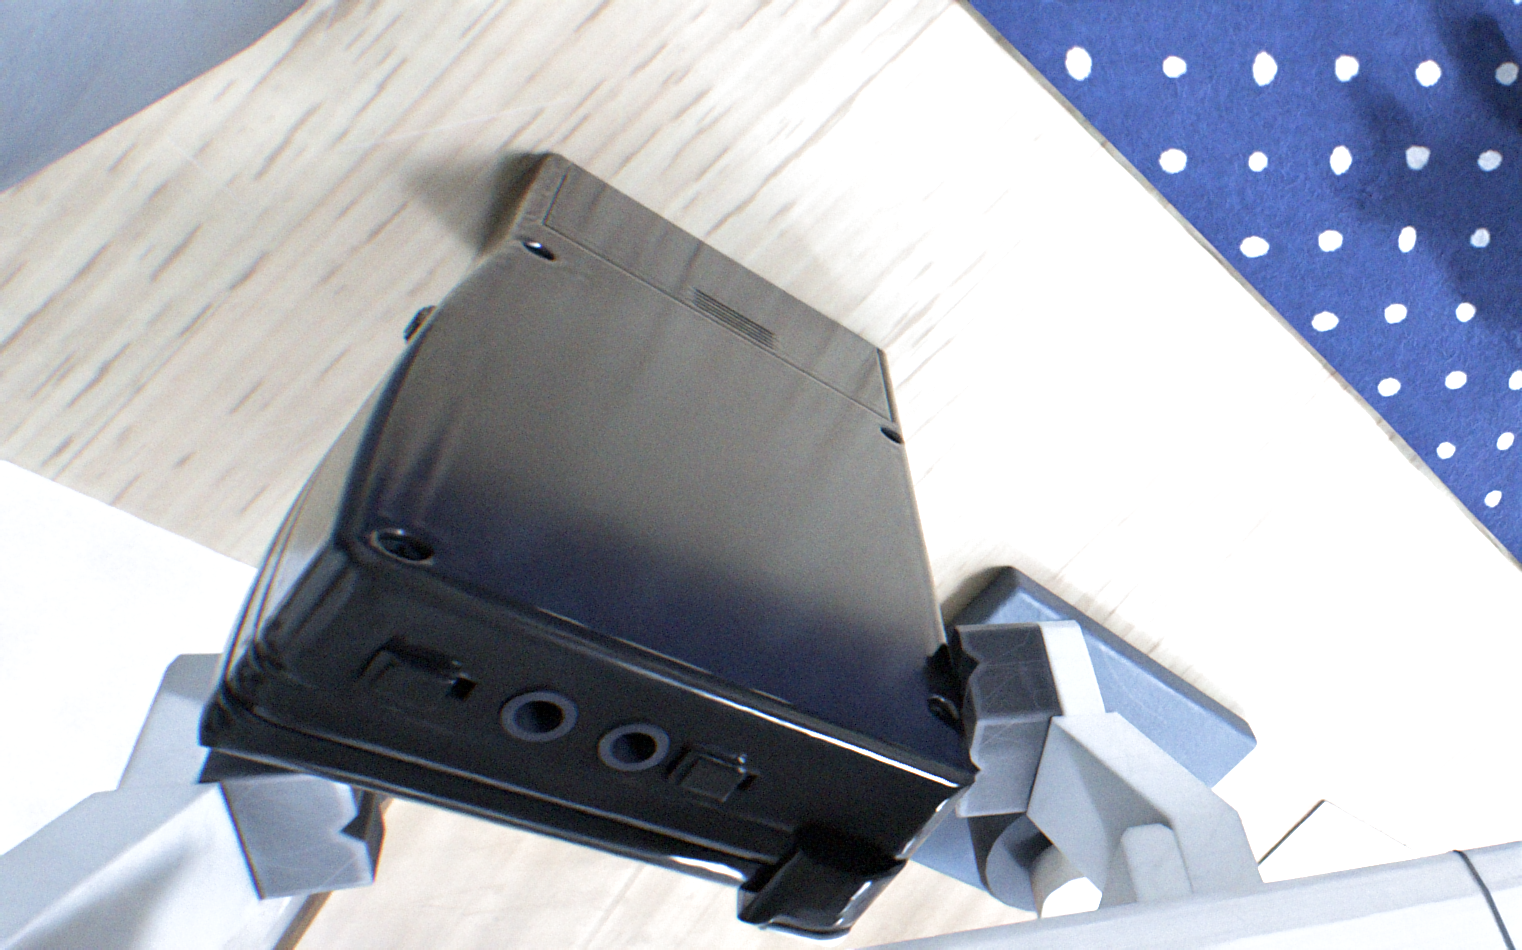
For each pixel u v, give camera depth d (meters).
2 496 0.901
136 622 0.978
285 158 0.169
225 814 0.102
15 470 0.897
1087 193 0.217
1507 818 0.362
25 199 0.160
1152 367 0.239
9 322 0.166
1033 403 0.233
